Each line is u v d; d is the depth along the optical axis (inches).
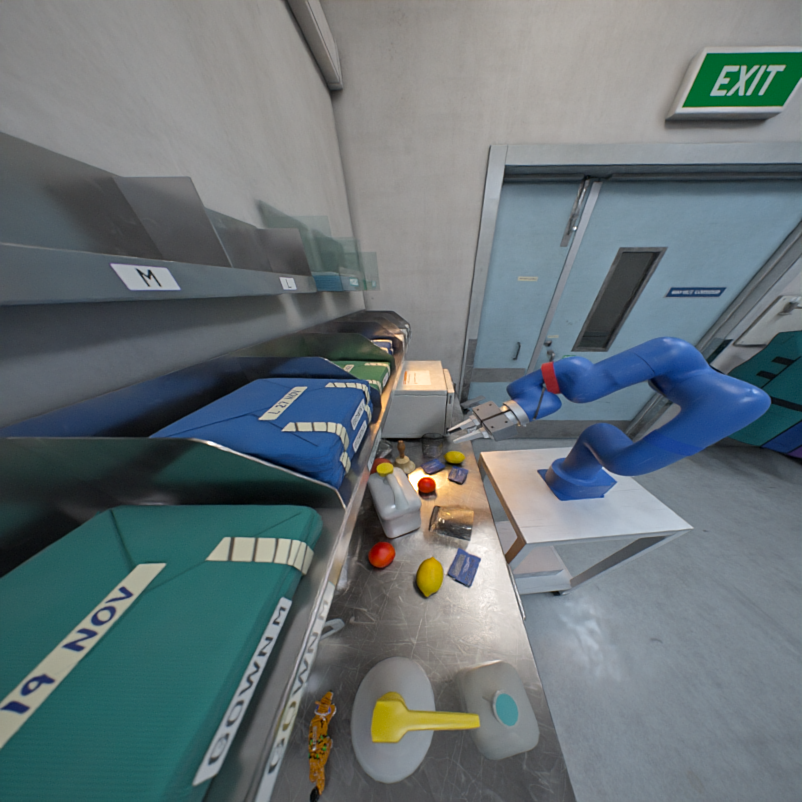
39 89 8.17
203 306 14.23
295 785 11.12
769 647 36.35
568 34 29.51
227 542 7.26
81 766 3.87
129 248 10.33
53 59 8.47
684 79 31.36
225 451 7.60
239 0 16.82
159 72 11.82
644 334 59.58
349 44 30.14
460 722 8.49
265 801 4.71
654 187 41.43
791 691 32.38
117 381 10.28
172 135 12.44
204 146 14.24
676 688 32.65
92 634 5.29
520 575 37.30
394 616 16.86
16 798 3.63
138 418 10.65
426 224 42.32
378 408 18.86
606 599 42.01
